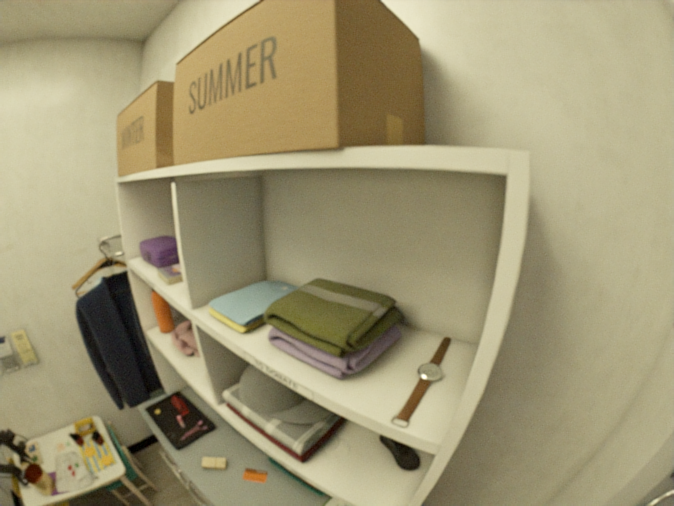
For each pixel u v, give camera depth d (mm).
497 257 394
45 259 966
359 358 378
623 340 254
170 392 1090
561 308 339
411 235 484
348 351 379
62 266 1051
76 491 562
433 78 406
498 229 386
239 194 649
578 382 314
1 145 666
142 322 979
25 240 861
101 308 913
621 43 170
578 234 309
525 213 168
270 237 717
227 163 368
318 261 632
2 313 730
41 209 926
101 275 1248
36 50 665
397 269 514
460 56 366
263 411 557
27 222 864
